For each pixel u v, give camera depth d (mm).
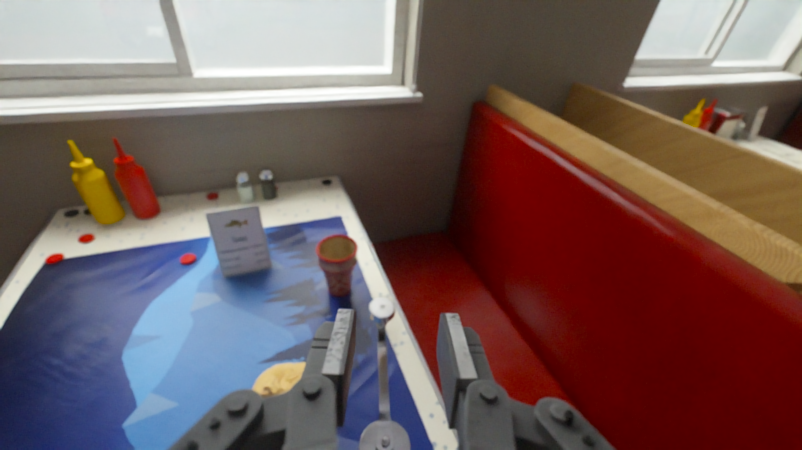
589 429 91
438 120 1146
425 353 958
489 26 1019
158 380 558
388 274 1188
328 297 718
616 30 1186
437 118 1140
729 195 854
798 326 472
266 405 98
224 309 676
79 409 516
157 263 759
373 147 1119
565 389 921
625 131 1073
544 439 92
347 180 1157
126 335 617
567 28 1114
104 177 808
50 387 538
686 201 629
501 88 1088
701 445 617
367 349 629
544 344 971
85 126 815
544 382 915
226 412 90
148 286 707
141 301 677
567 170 796
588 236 770
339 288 701
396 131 1114
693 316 594
